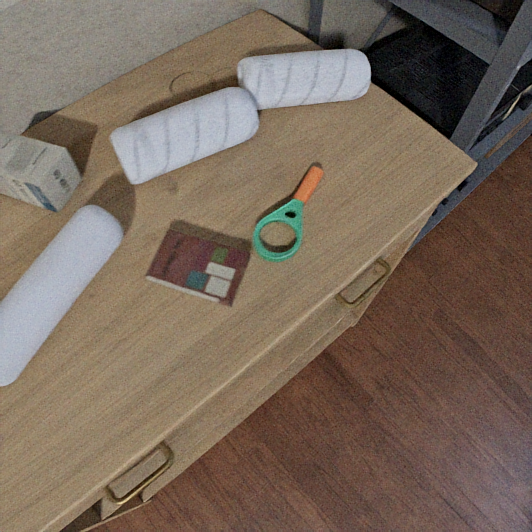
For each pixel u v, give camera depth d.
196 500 1.075
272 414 1.187
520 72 0.932
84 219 0.438
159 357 0.439
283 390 1.219
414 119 0.605
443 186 0.550
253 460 1.128
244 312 0.464
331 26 0.940
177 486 1.089
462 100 0.870
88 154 0.560
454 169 0.565
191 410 0.416
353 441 1.157
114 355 0.438
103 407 0.413
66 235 0.429
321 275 0.487
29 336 0.397
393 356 1.271
